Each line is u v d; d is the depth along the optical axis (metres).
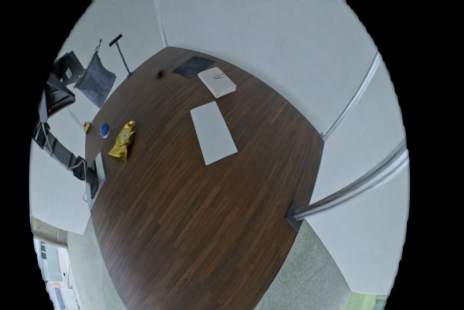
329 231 0.880
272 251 0.299
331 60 0.225
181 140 0.400
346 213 0.585
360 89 0.116
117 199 0.343
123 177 0.367
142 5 0.367
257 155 0.380
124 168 0.377
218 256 0.300
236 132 0.406
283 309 0.905
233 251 0.303
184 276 0.284
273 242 0.306
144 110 0.462
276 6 0.226
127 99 0.513
